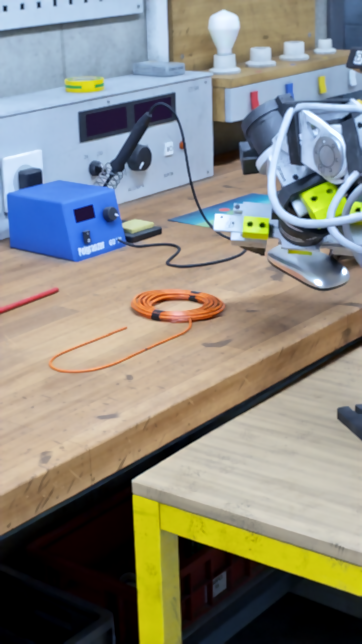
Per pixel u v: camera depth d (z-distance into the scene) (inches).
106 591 78.21
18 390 47.86
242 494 43.42
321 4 102.91
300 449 46.92
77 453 42.01
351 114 46.53
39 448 42.48
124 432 43.84
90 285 61.44
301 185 47.76
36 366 50.40
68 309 57.73
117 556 89.42
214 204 77.99
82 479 42.40
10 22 74.28
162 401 46.26
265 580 86.58
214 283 61.04
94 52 81.53
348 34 157.95
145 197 80.67
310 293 58.88
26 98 74.55
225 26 85.94
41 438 43.30
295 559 41.18
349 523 41.08
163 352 51.52
